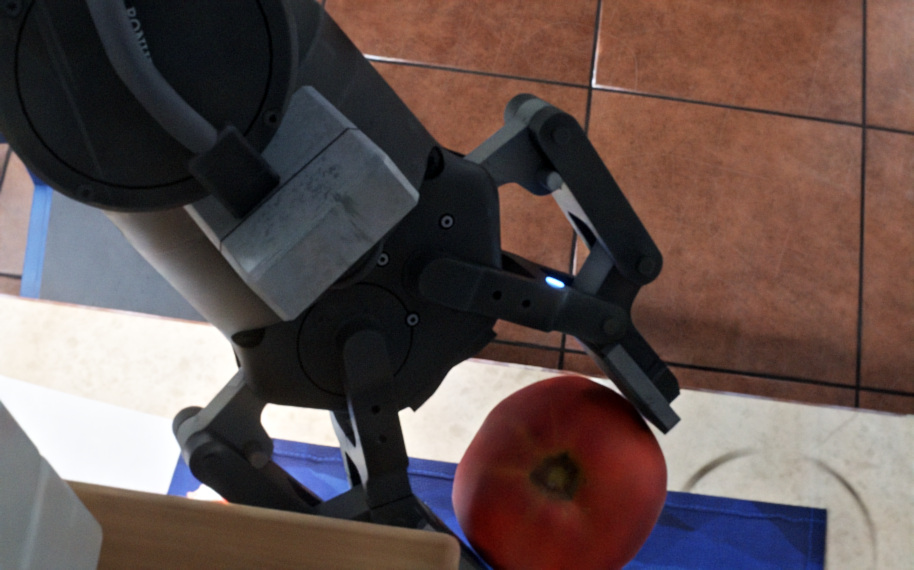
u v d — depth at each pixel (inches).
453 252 15.73
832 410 29.40
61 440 28.59
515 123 16.03
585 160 15.89
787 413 29.35
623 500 17.13
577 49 71.68
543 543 17.01
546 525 16.99
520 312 15.97
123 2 10.71
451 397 29.28
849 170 69.68
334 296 15.40
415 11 72.22
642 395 17.18
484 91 70.65
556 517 17.01
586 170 15.93
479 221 15.72
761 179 69.35
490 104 70.39
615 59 71.54
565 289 16.29
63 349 29.40
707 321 66.57
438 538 10.68
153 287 52.77
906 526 28.53
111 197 11.19
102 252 53.22
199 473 15.45
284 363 15.44
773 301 67.04
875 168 69.77
